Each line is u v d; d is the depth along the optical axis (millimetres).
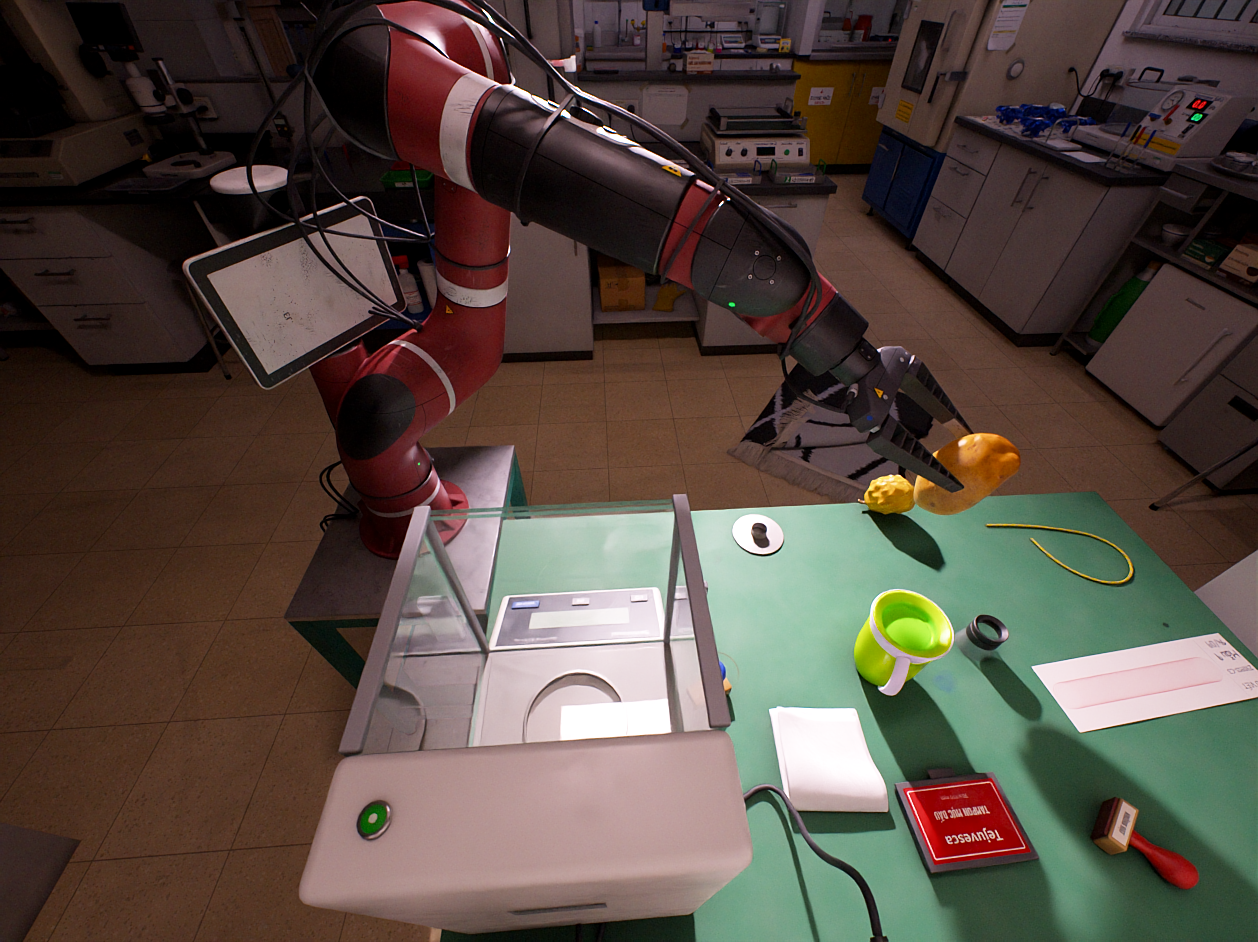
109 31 1724
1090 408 2287
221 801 1201
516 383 2410
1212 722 587
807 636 661
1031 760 558
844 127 4545
